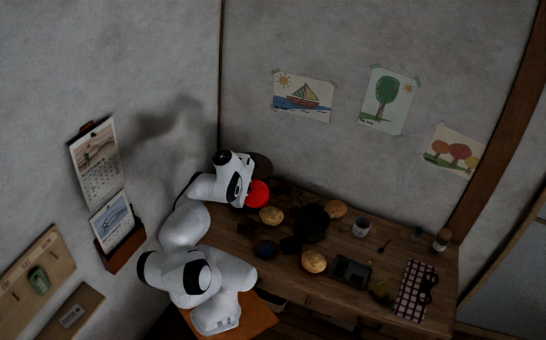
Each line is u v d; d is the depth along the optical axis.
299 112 1.790
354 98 1.625
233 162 1.169
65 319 1.081
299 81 1.689
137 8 1.079
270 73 1.727
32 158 0.865
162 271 0.835
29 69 0.752
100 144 1.124
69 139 1.002
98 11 0.916
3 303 0.807
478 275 1.897
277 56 1.658
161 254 0.876
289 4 1.478
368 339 1.941
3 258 0.812
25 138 0.817
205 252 1.155
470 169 1.561
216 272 1.047
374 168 1.798
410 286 1.576
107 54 1.037
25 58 0.724
